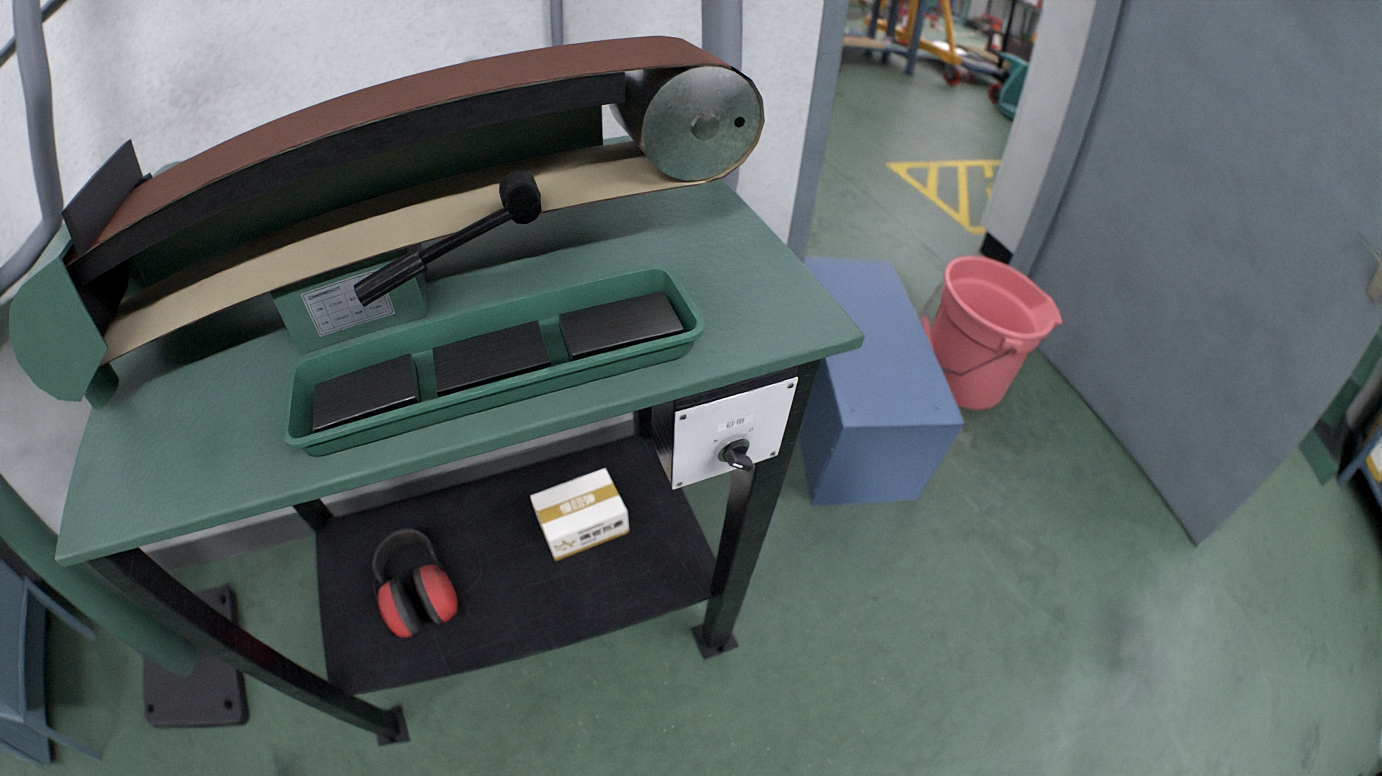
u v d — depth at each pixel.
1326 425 1.270
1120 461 1.308
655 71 0.373
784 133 0.853
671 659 0.977
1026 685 0.911
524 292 0.447
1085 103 1.157
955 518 1.195
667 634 1.011
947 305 1.310
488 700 0.892
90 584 0.502
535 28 0.593
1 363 0.379
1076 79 1.149
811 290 0.464
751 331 0.426
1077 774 0.751
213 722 0.695
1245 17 0.519
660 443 0.473
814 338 0.424
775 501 0.605
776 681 0.951
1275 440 0.804
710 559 0.900
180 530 0.279
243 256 0.363
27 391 0.454
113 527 0.257
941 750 0.839
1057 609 1.024
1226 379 0.945
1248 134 0.678
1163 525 1.154
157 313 0.315
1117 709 0.834
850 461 1.092
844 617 1.040
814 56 0.762
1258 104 0.611
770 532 1.169
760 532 0.652
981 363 1.296
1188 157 0.882
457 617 0.789
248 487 0.305
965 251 1.963
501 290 0.449
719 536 1.159
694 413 0.410
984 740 0.842
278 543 1.040
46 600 0.556
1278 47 0.470
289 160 0.279
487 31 0.571
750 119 0.402
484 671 0.930
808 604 1.059
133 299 0.330
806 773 0.827
